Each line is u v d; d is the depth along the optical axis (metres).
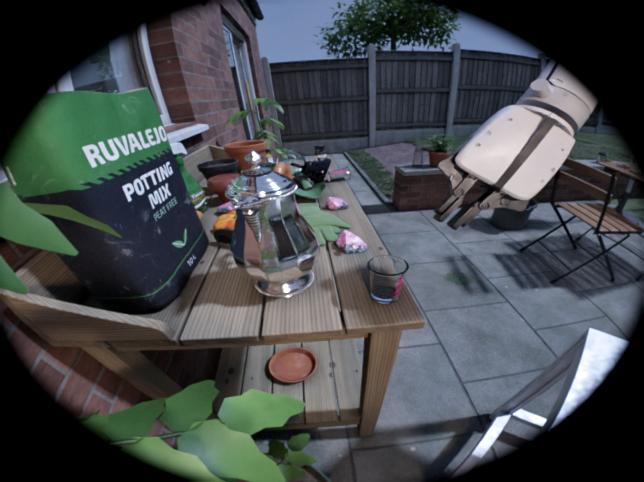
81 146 0.251
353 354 0.916
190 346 0.410
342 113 4.479
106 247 0.308
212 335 0.351
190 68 1.104
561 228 2.035
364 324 0.354
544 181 0.275
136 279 0.347
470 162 0.287
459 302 1.415
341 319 0.389
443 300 1.438
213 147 1.161
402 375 1.067
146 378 0.473
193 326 0.367
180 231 0.444
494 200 0.300
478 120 4.605
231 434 0.154
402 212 2.465
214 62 1.470
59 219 0.277
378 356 0.444
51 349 0.379
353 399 0.770
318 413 0.736
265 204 0.312
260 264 0.346
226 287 0.441
